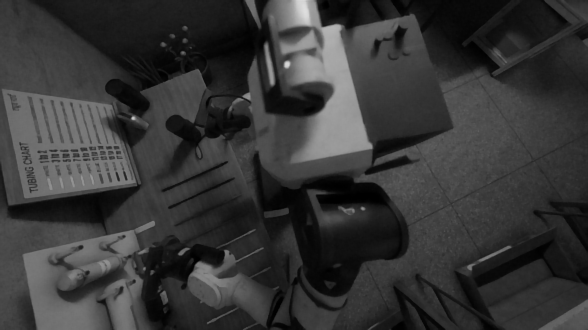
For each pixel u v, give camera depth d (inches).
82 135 30.93
